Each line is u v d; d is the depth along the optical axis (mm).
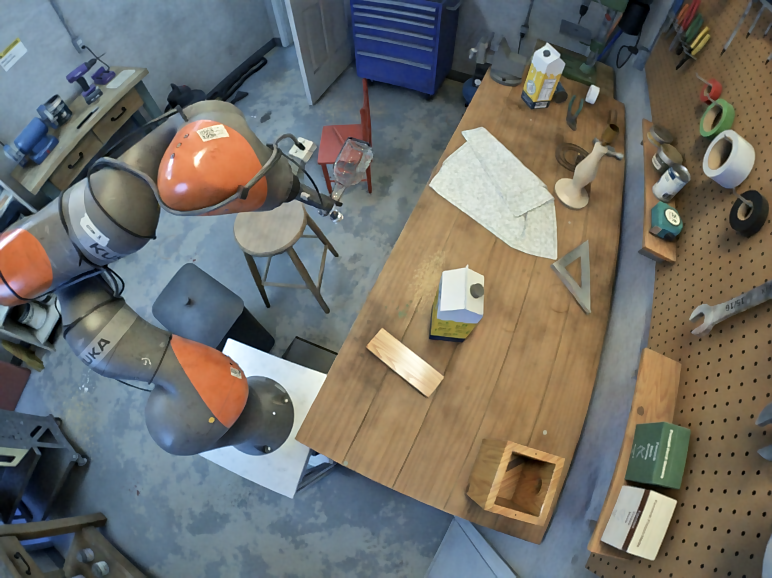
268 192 463
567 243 978
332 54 2484
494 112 1223
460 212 1030
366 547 1374
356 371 847
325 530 1410
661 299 619
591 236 987
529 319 886
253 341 1538
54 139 1335
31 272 346
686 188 625
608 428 662
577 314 886
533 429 771
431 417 796
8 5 805
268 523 1421
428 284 936
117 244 396
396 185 2201
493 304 907
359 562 1343
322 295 1905
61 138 1385
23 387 1659
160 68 2053
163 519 1402
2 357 1575
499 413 792
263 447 893
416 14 1835
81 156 1465
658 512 330
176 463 1532
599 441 672
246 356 1019
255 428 764
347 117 2497
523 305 903
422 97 2581
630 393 638
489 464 635
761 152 371
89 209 357
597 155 852
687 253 566
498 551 844
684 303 530
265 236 1345
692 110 644
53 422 1461
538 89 1139
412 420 795
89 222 361
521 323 883
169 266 2016
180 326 1232
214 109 387
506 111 1226
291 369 1001
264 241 1336
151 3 1675
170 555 1320
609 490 414
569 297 907
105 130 1570
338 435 784
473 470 725
